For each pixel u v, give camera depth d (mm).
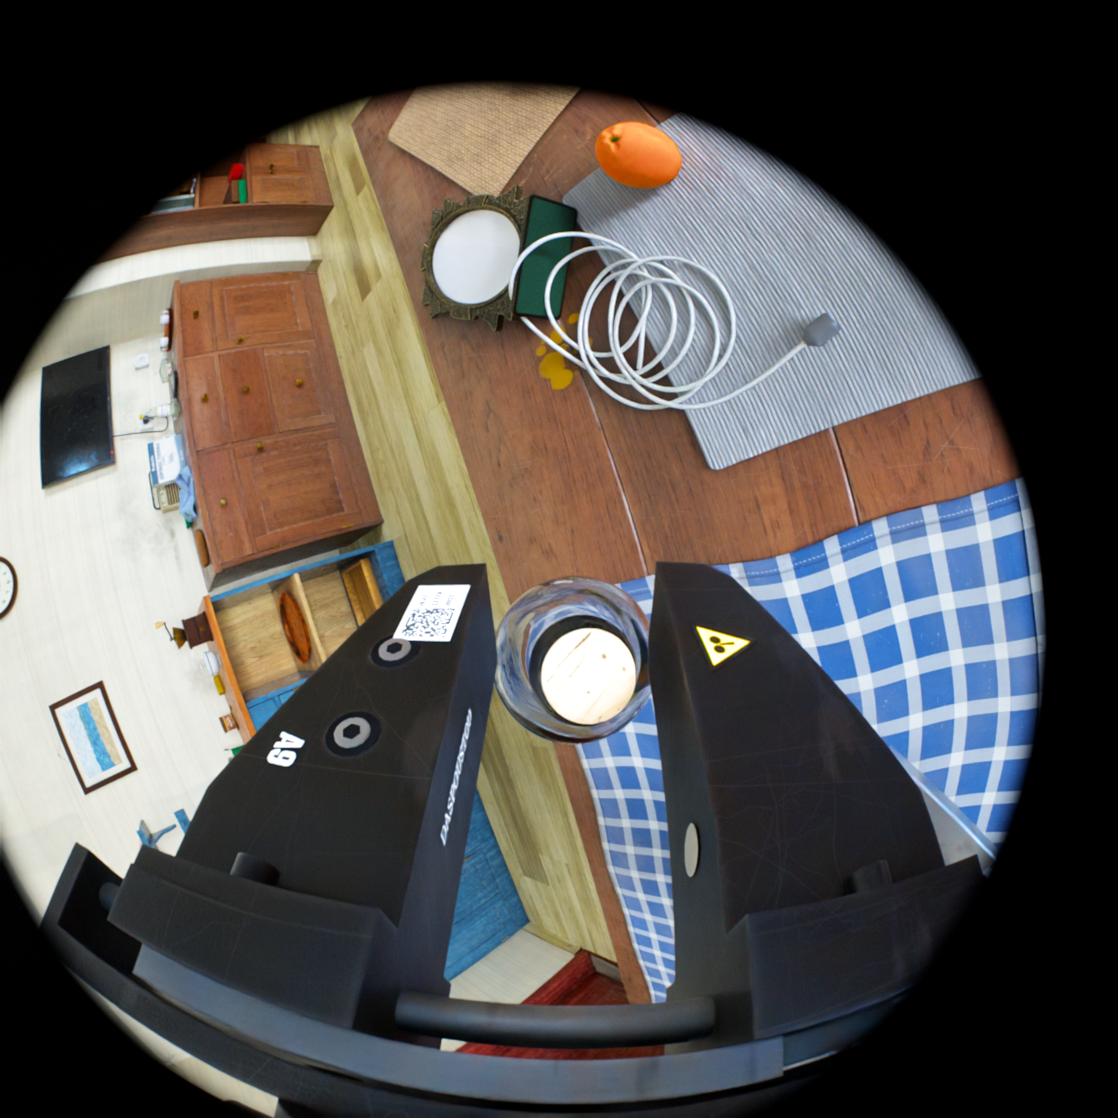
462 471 1636
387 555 2115
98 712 1621
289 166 1454
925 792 210
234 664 2078
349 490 2041
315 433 1947
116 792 1638
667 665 83
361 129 380
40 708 1428
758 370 237
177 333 1494
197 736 1942
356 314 1800
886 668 235
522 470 422
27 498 1392
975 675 182
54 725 1470
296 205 1522
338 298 1868
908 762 228
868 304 162
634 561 368
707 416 276
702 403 272
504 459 434
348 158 1436
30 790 1325
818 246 166
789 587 276
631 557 369
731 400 259
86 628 1624
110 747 1641
